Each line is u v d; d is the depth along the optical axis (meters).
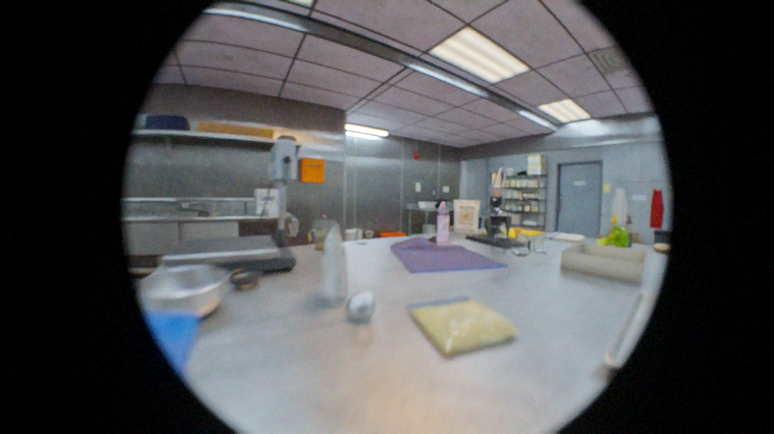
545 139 4.879
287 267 0.819
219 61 2.268
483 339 0.426
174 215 2.701
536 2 1.595
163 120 2.312
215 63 2.296
